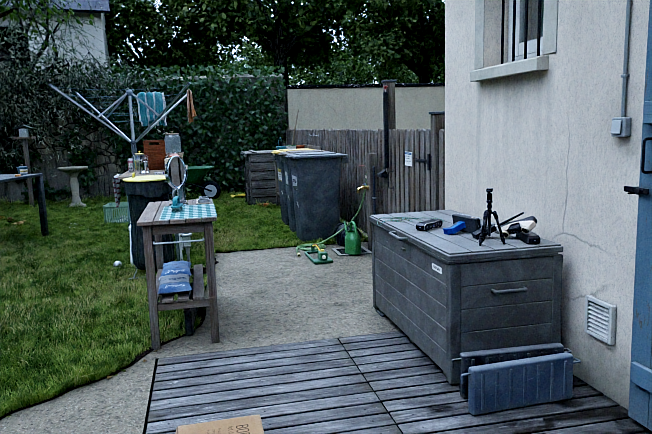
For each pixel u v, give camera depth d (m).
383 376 2.780
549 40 2.785
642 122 2.138
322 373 2.836
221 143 10.859
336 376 2.804
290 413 2.457
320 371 2.858
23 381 2.883
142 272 5.020
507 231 2.832
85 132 10.315
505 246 2.668
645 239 2.160
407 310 3.174
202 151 10.671
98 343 3.351
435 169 4.210
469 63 3.604
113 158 10.480
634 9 2.260
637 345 2.237
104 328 3.629
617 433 2.231
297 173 5.884
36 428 2.422
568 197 2.726
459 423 2.330
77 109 9.591
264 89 10.894
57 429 2.407
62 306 4.075
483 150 3.497
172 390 2.706
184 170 3.735
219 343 3.293
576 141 2.644
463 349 2.652
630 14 2.273
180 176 3.705
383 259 3.538
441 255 2.633
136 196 4.739
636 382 2.226
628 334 2.402
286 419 2.406
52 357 3.091
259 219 7.559
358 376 2.789
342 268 4.915
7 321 3.738
